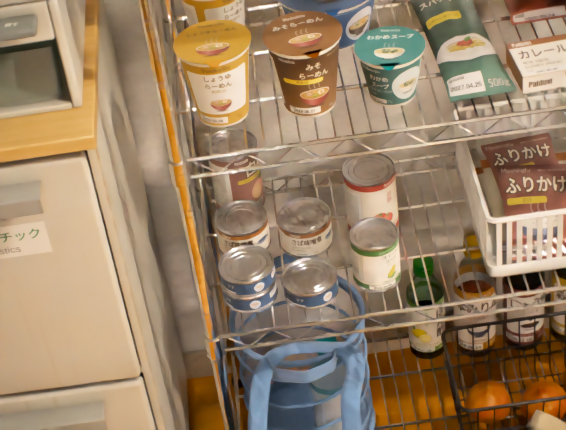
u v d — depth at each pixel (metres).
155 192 2.213
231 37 1.712
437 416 2.356
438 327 2.288
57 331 1.813
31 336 1.815
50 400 1.897
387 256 1.912
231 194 2.076
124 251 1.784
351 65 2.087
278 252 2.318
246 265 1.943
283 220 2.016
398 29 1.749
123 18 2.001
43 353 1.837
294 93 1.726
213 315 1.889
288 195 2.132
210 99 1.723
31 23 1.544
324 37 1.695
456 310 2.273
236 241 2.009
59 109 1.651
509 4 1.870
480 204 1.904
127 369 1.870
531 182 1.985
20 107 1.654
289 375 2.003
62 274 1.750
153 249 2.172
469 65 1.760
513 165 2.006
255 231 2.003
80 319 1.803
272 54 1.700
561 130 2.111
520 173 1.998
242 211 2.042
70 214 1.688
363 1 1.801
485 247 1.928
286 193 2.237
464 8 1.850
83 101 1.662
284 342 1.939
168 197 2.222
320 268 1.964
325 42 1.686
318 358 2.021
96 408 1.897
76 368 1.860
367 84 1.749
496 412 2.178
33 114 1.654
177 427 2.148
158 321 2.091
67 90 1.669
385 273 1.930
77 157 1.636
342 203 2.261
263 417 1.983
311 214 2.020
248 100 1.763
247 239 2.007
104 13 1.937
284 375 2.007
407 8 1.920
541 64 1.740
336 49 1.702
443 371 2.431
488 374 2.295
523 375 2.403
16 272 1.741
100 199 1.702
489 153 2.047
